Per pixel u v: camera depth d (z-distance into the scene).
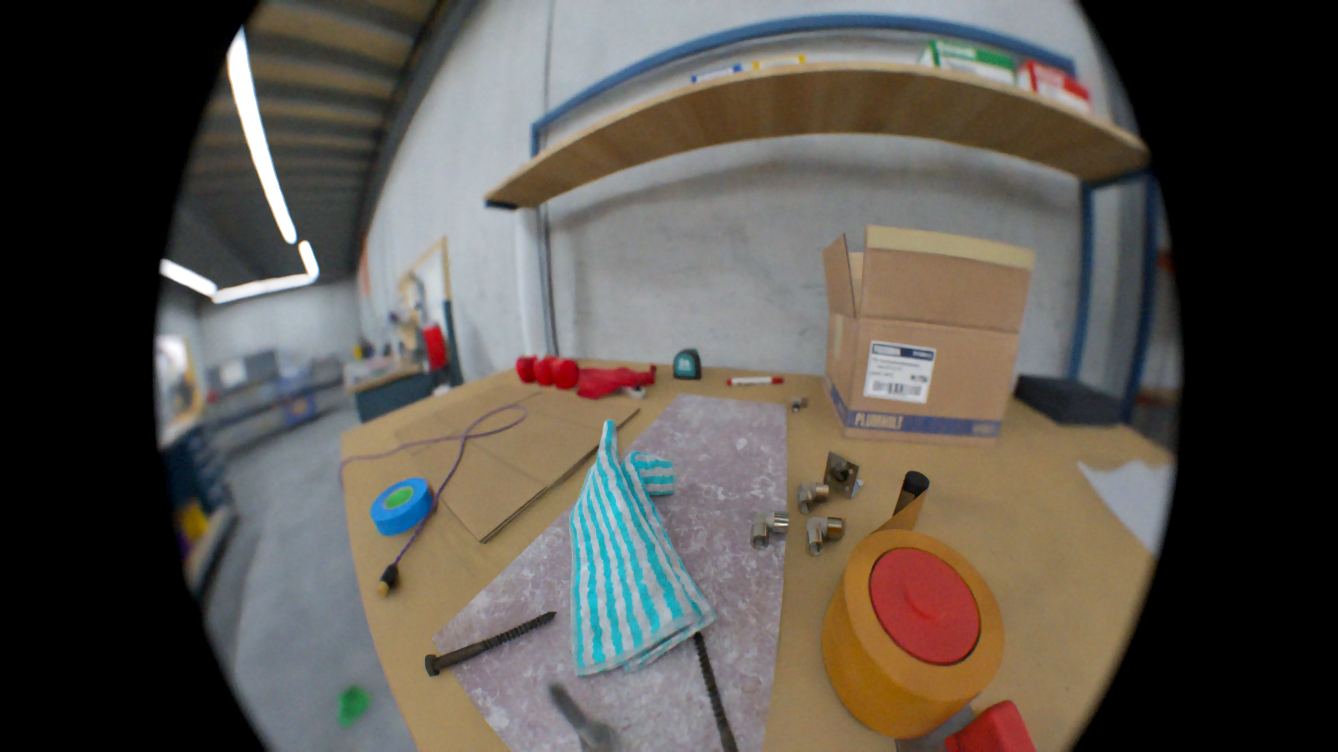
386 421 0.453
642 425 0.449
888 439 0.320
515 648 0.124
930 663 0.059
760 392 0.558
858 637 0.085
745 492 0.276
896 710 0.057
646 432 0.420
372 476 0.264
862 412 0.333
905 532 0.130
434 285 1.519
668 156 0.637
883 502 0.223
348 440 0.349
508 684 0.101
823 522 0.203
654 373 0.678
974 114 0.220
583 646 0.130
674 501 0.272
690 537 0.225
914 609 0.083
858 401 0.332
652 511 0.238
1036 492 0.137
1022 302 0.178
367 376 1.070
